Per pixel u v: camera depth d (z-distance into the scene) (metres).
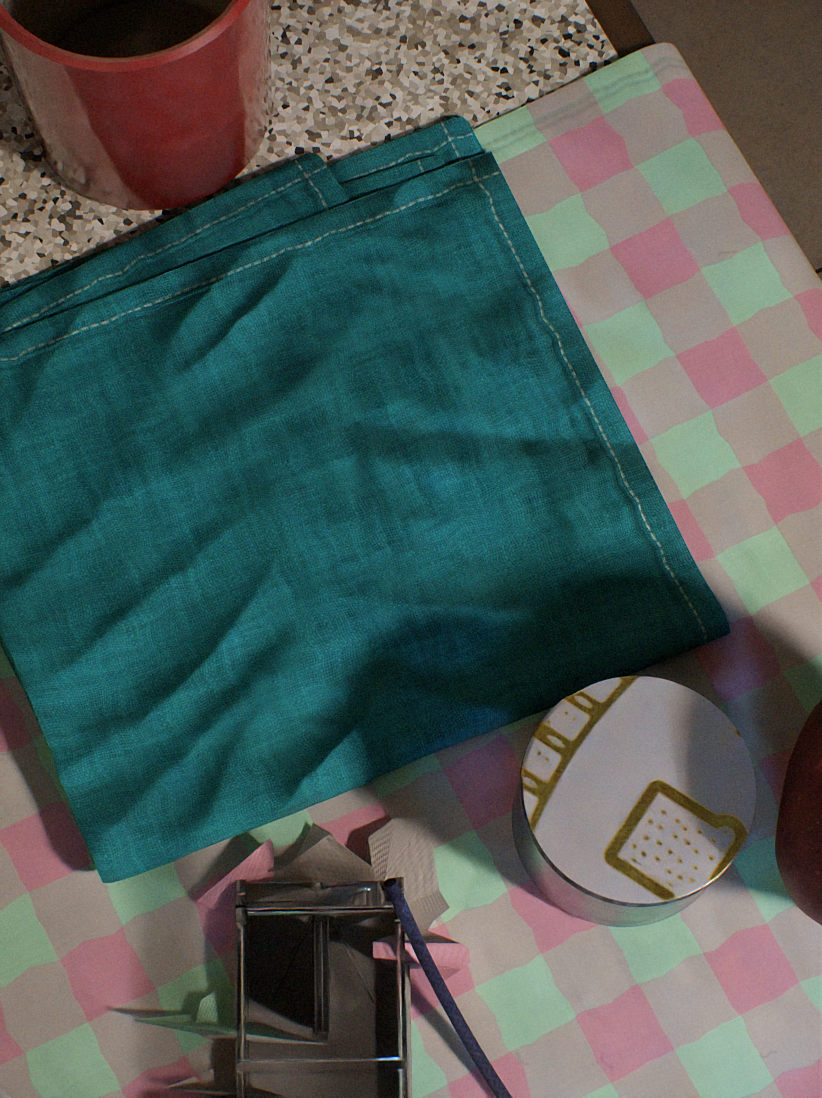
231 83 0.626
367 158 0.687
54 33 0.685
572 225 0.682
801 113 1.692
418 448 0.658
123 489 0.654
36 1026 0.616
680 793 0.584
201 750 0.631
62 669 0.634
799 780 0.564
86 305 0.670
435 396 0.662
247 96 0.644
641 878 0.577
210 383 0.663
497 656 0.639
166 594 0.645
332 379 0.664
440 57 0.699
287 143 0.691
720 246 0.679
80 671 0.635
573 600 0.645
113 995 0.618
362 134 0.692
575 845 0.580
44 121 0.641
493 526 0.651
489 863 0.628
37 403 0.661
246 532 0.650
